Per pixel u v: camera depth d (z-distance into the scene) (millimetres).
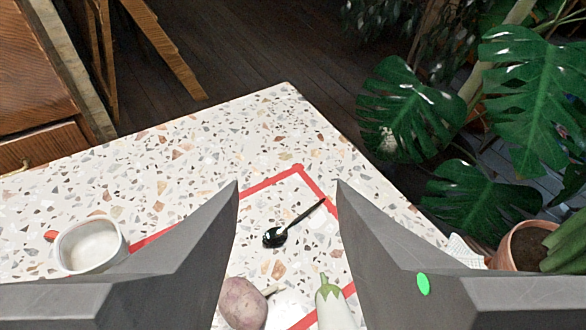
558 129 2161
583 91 708
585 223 849
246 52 2397
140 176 683
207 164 720
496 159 1932
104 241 541
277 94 902
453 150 1496
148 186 669
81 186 653
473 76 1195
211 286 96
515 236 998
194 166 713
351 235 106
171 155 727
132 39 2359
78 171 675
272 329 520
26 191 634
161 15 2630
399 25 2916
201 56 2308
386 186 731
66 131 766
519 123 759
